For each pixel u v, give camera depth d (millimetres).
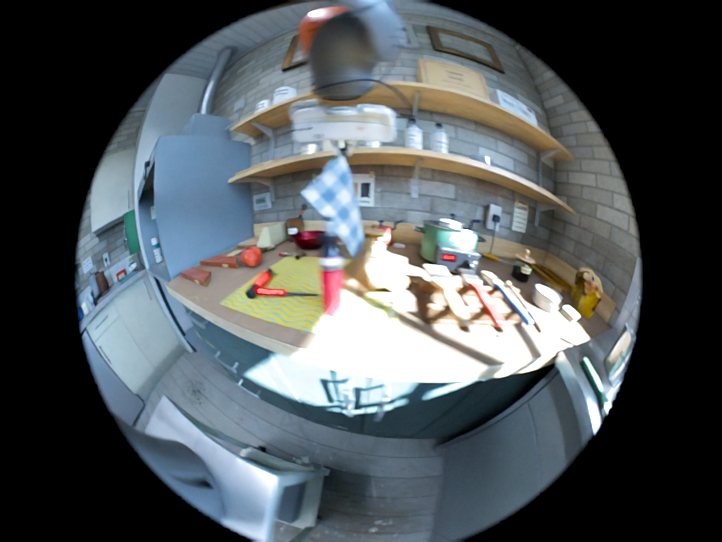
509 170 450
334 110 189
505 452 124
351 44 53
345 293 332
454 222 442
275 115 440
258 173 553
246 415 632
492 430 232
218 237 617
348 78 116
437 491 236
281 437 567
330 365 217
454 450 342
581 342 101
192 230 457
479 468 157
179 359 791
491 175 407
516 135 315
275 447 499
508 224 570
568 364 87
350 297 328
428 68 216
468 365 172
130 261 418
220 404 627
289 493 169
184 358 828
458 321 197
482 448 216
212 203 532
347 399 263
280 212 800
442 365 180
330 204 320
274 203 783
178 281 369
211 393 671
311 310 287
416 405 330
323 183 301
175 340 774
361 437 627
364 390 311
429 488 270
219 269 461
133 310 365
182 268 430
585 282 155
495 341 199
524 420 143
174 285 341
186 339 831
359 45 54
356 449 556
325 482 351
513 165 429
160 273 435
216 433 242
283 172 644
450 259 402
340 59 81
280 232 716
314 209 761
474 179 536
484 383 240
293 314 275
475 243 422
